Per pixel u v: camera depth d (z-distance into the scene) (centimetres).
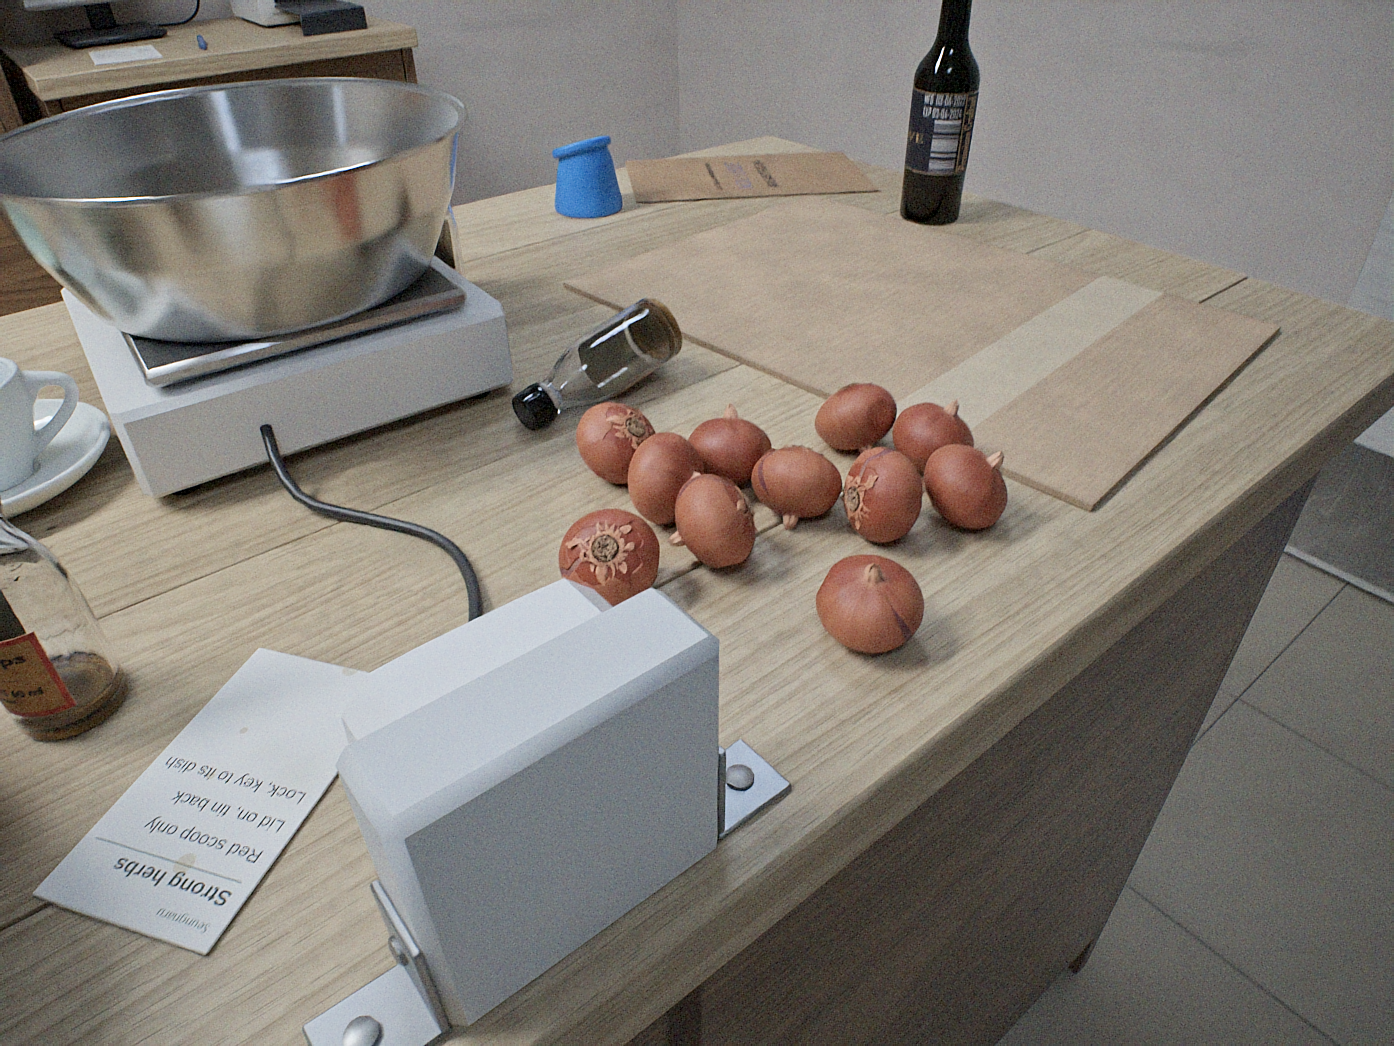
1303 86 150.7
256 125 58.3
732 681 37.1
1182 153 170.1
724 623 39.9
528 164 254.0
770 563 43.2
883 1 207.5
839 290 68.0
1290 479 52.1
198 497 47.8
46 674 32.9
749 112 254.5
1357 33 142.0
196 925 28.4
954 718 35.5
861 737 34.7
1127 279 70.9
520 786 22.3
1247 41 154.5
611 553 38.6
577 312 66.3
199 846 30.7
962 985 72.3
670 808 27.4
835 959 48.6
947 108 74.6
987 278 69.8
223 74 160.9
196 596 41.5
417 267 50.3
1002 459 43.9
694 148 278.5
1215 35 158.0
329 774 33.2
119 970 27.5
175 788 32.7
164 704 36.2
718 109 263.7
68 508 47.1
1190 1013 109.1
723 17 248.1
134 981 27.2
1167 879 123.6
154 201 38.2
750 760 33.5
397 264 48.0
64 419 48.4
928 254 73.9
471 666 24.8
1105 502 46.9
